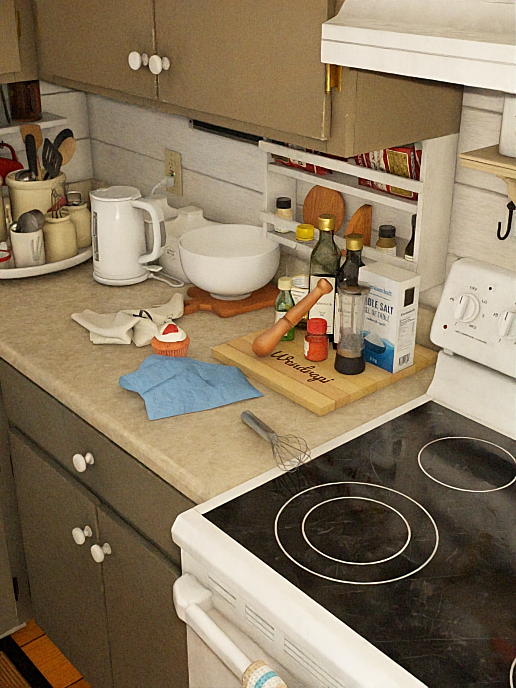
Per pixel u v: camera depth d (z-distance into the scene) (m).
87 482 1.722
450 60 1.060
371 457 1.427
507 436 1.485
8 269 2.108
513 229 1.557
